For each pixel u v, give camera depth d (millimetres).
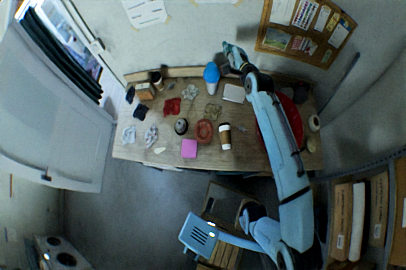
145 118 814
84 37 482
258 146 714
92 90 1545
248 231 581
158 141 769
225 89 795
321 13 331
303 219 196
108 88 2035
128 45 633
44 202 1040
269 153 288
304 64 626
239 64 429
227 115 771
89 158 1363
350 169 526
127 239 1404
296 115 604
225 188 1328
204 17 519
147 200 1521
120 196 1553
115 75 847
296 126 610
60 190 1535
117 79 877
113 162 1678
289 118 654
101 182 1597
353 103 721
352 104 736
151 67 809
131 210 1500
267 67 730
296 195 216
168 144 760
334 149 1035
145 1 430
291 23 442
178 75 852
